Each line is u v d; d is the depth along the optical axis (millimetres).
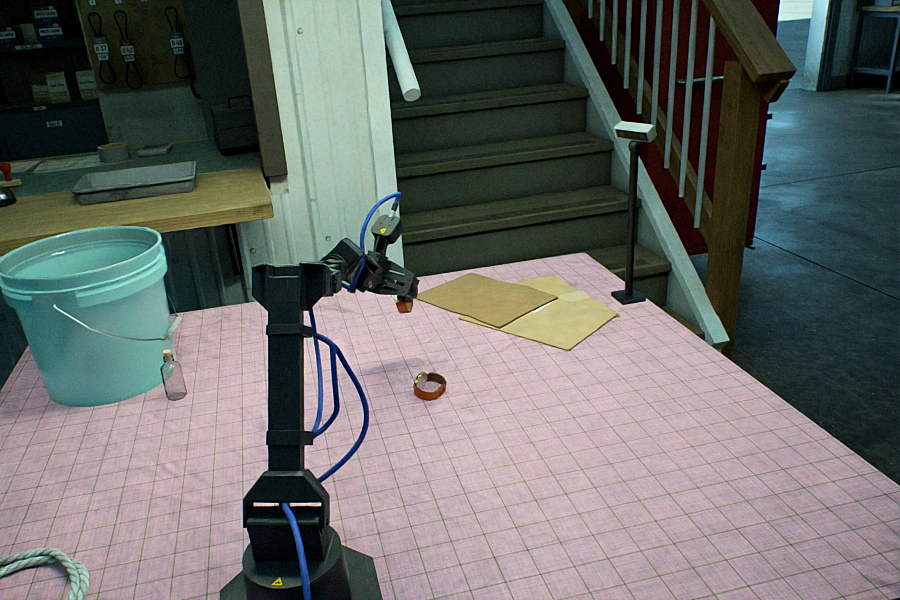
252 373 1547
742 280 3617
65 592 1003
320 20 2044
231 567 1025
